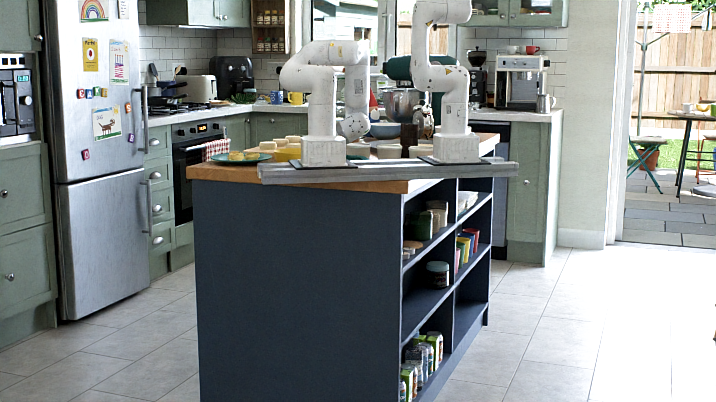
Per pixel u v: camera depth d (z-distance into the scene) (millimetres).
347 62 2431
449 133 2384
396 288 2391
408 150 2783
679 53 11349
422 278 3099
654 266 4808
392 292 2398
